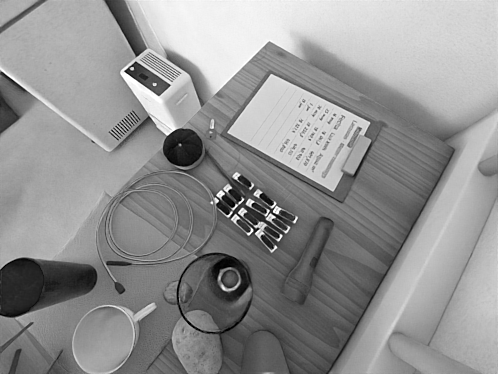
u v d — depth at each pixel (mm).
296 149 475
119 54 1091
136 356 364
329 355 366
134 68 1032
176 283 368
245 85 531
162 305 387
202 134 492
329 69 619
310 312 385
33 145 1480
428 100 513
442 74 454
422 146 481
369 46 504
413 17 412
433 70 459
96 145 1477
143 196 450
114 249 414
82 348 339
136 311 385
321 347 369
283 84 526
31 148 1473
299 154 471
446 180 435
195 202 446
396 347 227
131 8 1023
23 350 368
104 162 1439
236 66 872
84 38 931
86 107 1117
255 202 423
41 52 842
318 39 570
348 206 442
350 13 476
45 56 860
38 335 372
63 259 411
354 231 427
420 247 296
